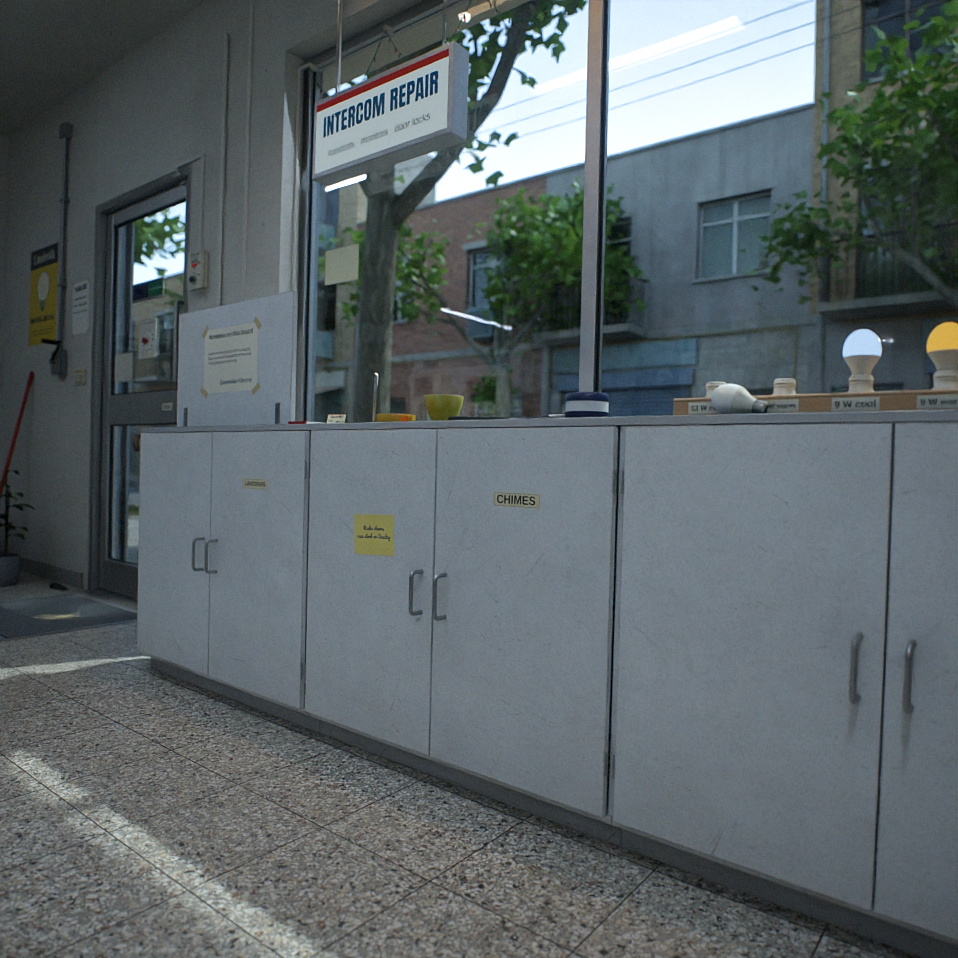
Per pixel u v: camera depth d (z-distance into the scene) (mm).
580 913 1218
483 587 1575
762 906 1246
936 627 1056
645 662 1341
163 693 2302
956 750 1038
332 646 1878
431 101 2370
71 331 4175
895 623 1089
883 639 1099
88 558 4026
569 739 1440
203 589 2254
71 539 4159
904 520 1082
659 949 1128
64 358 4195
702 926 1188
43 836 1408
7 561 4034
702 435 1276
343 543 1853
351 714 1833
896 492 1089
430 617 1669
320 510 1910
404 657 1719
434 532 1665
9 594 3829
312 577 1929
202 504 2259
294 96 2993
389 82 2491
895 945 1137
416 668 1695
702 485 1276
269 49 3018
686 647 1292
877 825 1203
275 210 2982
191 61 3397
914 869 1069
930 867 1056
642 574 1345
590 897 1265
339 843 1425
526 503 1506
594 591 1407
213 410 2384
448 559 1636
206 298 3296
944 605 1050
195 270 3290
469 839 1455
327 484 1893
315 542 1922
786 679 1186
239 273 3137
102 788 1625
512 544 1528
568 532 1444
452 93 2317
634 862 1382
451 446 1632
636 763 1350
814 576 1161
